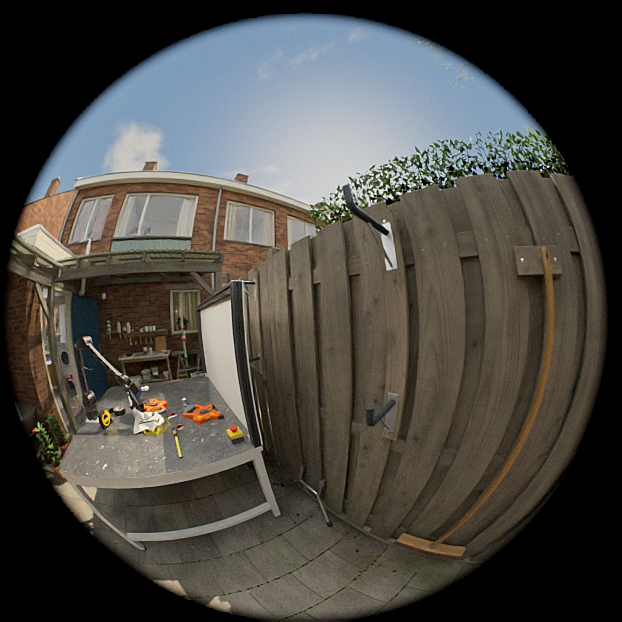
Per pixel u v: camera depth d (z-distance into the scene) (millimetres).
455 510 210
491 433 223
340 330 668
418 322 466
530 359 178
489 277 265
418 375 437
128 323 2519
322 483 786
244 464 1272
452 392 349
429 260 394
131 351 2604
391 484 487
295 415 954
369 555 292
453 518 192
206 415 881
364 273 569
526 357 190
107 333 2120
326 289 711
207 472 502
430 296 405
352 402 675
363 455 582
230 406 1041
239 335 672
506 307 233
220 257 1952
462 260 340
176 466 435
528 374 177
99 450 250
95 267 931
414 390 473
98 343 1906
